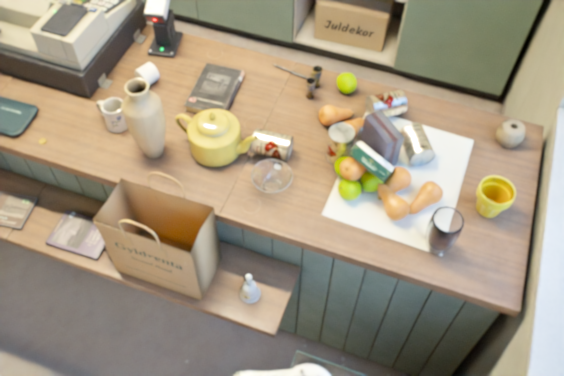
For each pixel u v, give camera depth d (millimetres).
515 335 1578
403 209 1632
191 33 3549
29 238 1904
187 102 1909
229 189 1742
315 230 1661
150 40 2129
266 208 1703
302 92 1983
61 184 2007
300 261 1832
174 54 2068
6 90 1971
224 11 3345
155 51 2071
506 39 2847
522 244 1643
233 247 1894
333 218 1686
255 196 1728
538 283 1518
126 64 2053
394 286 1746
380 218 1688
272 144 1754
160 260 1658
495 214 1674
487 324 1728
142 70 1942
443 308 1746
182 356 2375
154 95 1650
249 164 1798
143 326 2449
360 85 2006
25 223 1938
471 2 2759
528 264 1666
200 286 1728
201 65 2055
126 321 2461
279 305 1777
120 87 1986
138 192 1712
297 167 1794
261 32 3371
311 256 1781
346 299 1928
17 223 1925
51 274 2585
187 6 3415
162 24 2022
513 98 2909
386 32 3319
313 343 2414
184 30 3564
